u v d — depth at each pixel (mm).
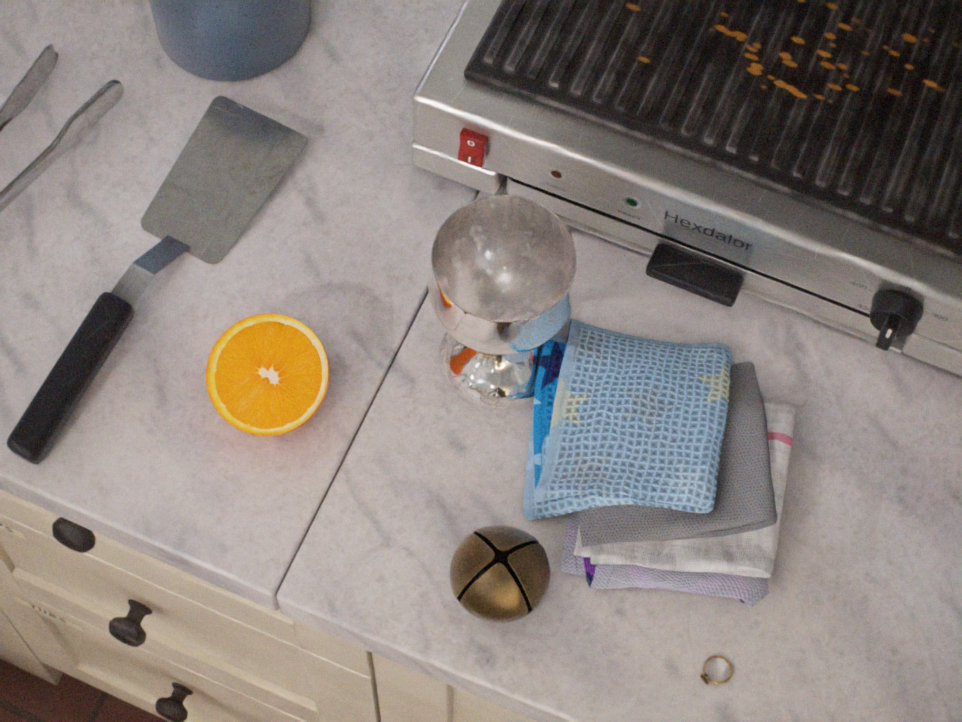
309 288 1162
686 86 1102
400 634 1063
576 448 1090
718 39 1121
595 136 1098
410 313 1156
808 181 1076
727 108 1095
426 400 1129
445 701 1288
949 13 1136
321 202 1191
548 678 1052
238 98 1226
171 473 1105
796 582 1081
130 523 1090
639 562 1056
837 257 1067
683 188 1083
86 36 1248
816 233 1071
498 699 1065
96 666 1804
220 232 1175
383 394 1131
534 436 1108
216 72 1218
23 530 1383
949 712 1045
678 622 1069
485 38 1118
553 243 1072
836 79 1106
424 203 1192
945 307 1062
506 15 1126
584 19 1122
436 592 1075
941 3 1137
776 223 1073
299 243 1177
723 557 1056
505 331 1017
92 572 1404
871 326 1120
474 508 1099
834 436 1123
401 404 1128
